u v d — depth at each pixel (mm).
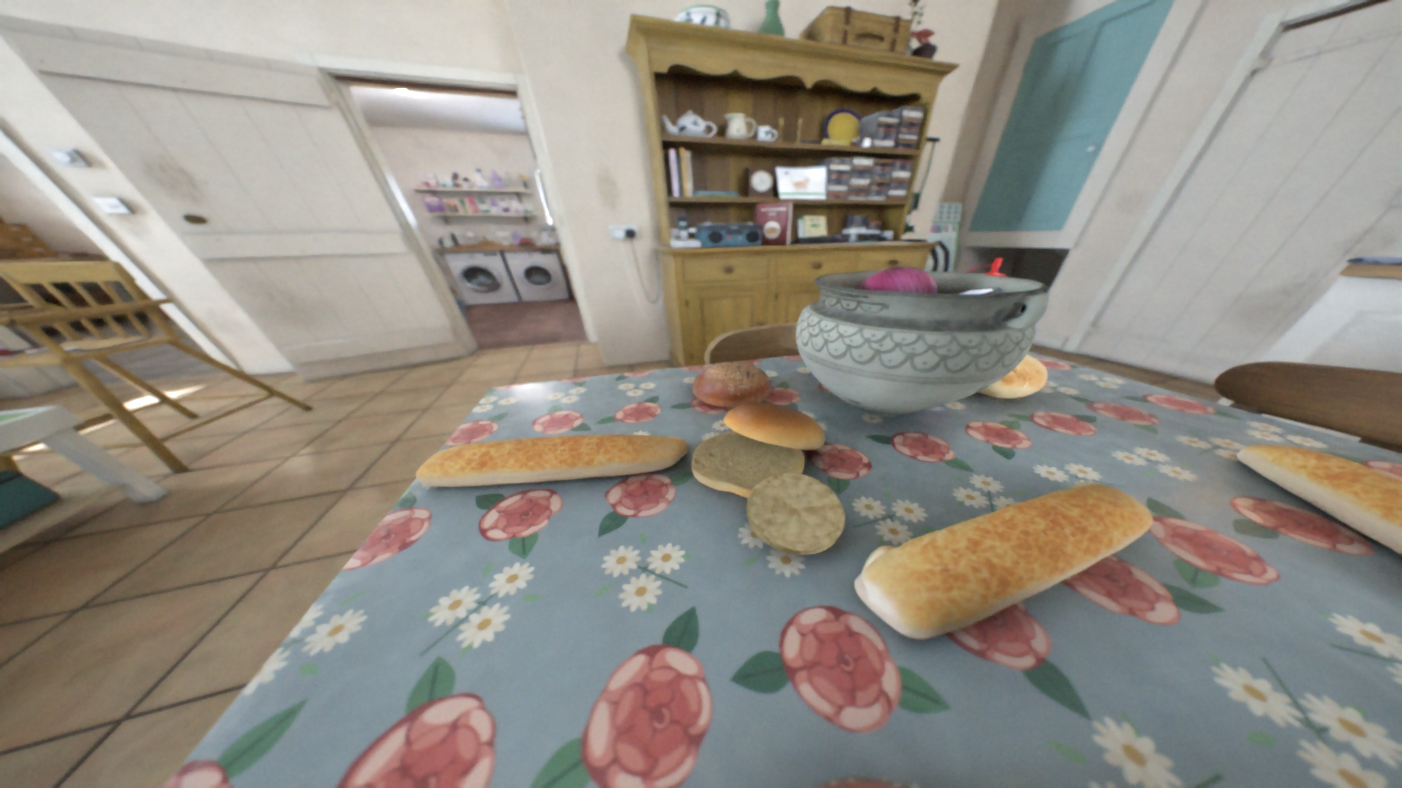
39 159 1609
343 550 981
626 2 1458
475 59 1841
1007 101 2481
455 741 152
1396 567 223
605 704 164
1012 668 175
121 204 1736
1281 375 425
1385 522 233
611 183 1787
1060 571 198
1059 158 2293
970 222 2908
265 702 166
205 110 1553
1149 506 275
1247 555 233
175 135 1541
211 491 1223
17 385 1988
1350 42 1386
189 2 1507
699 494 295
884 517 268
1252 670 172
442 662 181
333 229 1923
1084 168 2182
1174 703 161
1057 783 138
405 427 1622
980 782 139
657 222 1950
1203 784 137
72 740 613
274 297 1920
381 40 1715
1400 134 1340
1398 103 1331
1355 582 214
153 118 1496
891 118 1783
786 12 1628
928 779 140
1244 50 1595
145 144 1513
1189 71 1755
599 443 310
